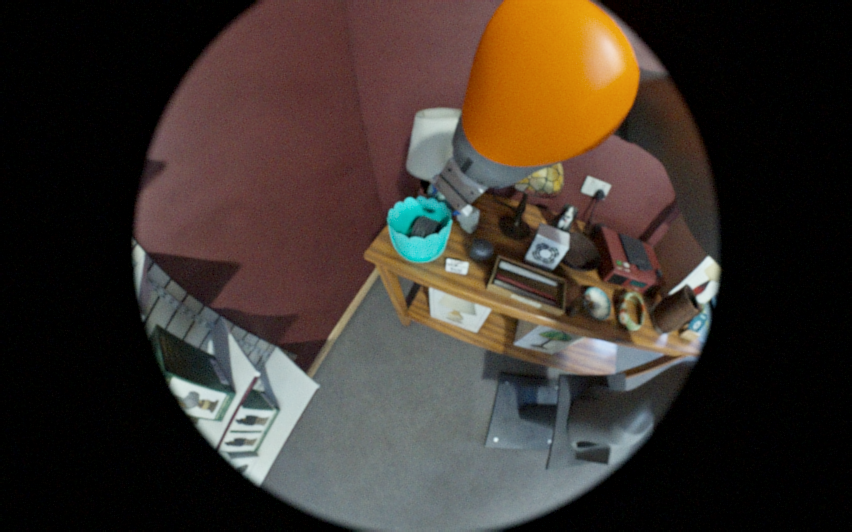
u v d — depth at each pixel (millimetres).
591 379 431
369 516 360
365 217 1149
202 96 209
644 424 148
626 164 470
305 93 519
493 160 161
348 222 1018
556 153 117
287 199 631
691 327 253
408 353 1083
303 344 872
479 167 182
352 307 1245
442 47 493
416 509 421
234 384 289
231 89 279
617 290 478
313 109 584
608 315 408
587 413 318
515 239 659
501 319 1015
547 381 872
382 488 514
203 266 362
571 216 569
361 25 483
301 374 611
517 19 58
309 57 449
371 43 544
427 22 431
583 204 678
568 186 665
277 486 365
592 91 60
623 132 115
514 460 592
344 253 1056
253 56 278
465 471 587
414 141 512
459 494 485
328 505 370
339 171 842
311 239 804
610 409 257
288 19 283
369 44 549
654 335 337
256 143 439
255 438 337
